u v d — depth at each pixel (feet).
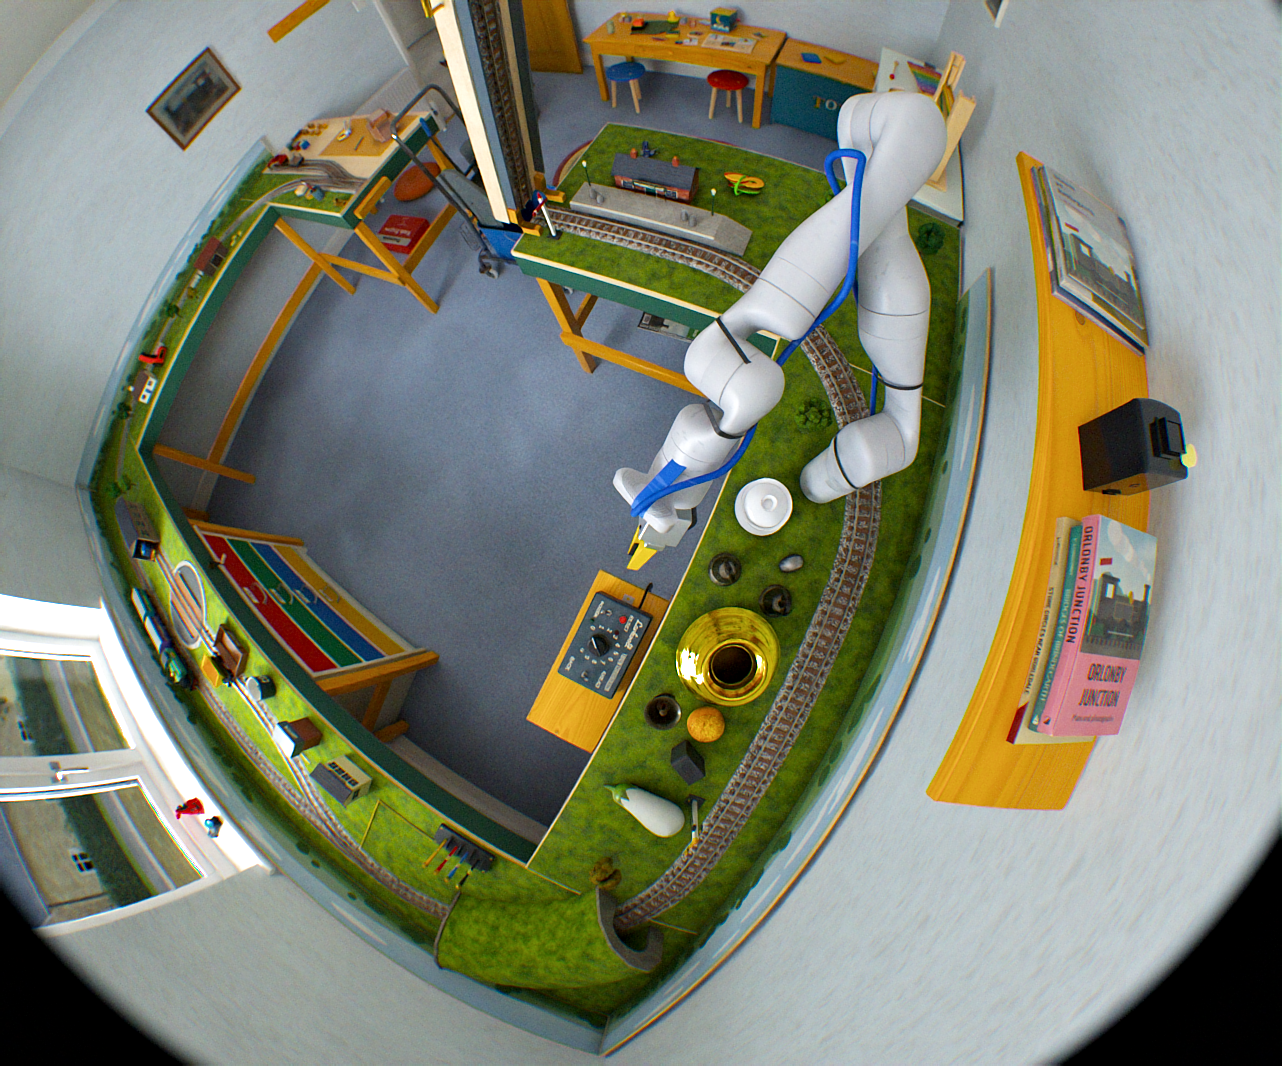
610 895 1.920
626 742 2.370
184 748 2.032
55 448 3.079
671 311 3.541
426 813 2.266
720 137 7.694
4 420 1.984
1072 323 0.996
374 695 4.059
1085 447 0.847
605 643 2.639
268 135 5.371
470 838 2.175
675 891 1.883
